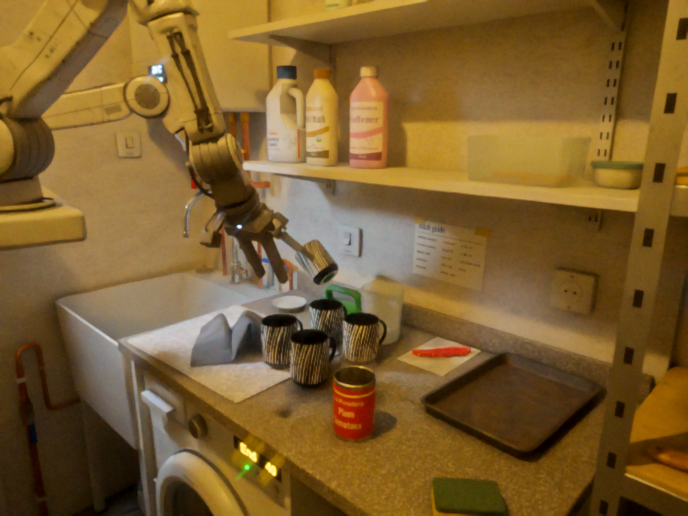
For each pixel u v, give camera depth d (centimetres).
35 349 172.9
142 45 160.6
